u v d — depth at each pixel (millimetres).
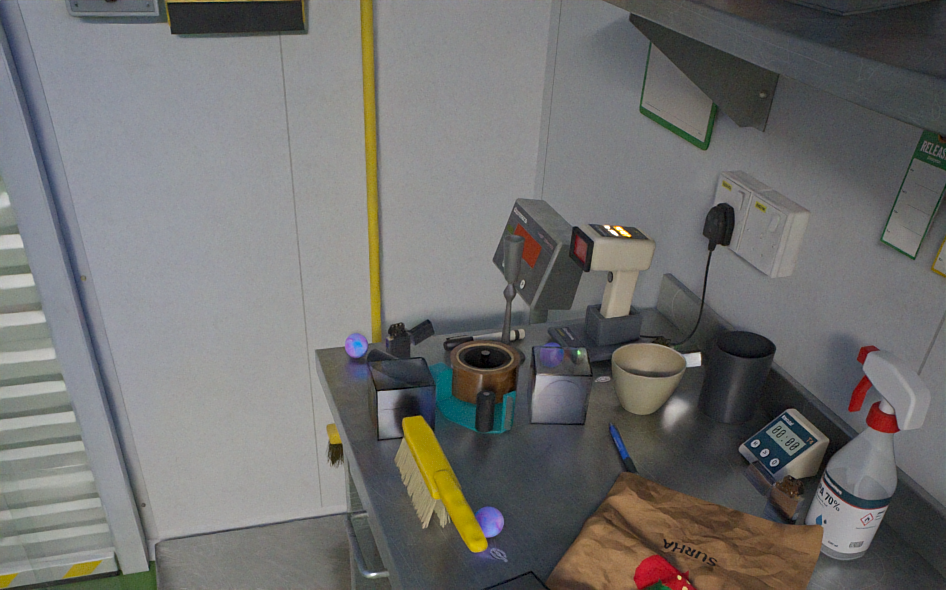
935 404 968
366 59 1647
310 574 2163
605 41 1541
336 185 1840
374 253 1891
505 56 1763
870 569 957
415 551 972
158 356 1983
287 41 1646
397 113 1780
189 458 2177
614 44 1513
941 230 925
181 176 1750
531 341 1357
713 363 1151
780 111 1134
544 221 1622
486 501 1044
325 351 1325
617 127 1550
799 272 1149
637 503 1016
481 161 1888
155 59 1610
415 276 2019
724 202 1227
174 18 1538
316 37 1654
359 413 1193
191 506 2272
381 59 1707
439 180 1890
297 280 1952
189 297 1913
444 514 994
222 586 2126
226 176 1772
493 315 2139
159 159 1720
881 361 863
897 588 934
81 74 1596
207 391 2070
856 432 1055
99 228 1774
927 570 956
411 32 1690
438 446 1025
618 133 1550
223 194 1793
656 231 1480
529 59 1779
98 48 1578
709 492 1061
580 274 1599
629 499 1019
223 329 1981
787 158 1135
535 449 1130
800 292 1153
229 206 1812
